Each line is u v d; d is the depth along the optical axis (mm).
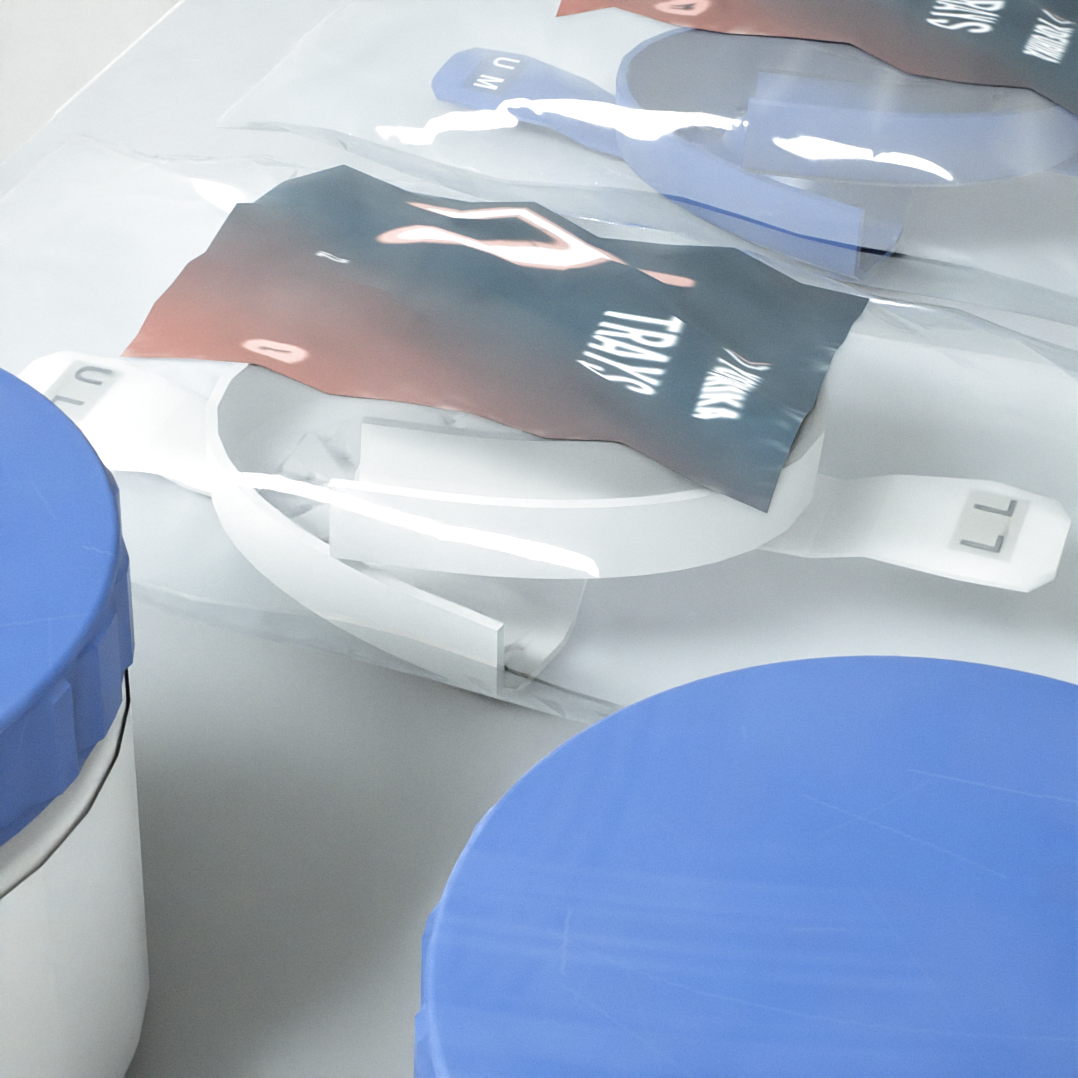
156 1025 334
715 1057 235
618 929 247
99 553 289
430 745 379
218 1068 329
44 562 288
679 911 249
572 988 241
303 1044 333
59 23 1401
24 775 275
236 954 345
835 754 268
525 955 244
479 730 382
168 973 342
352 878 357
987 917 250
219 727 380
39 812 279
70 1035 301
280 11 566
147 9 1376
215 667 391
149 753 375
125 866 307
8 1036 290
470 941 245
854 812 261
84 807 290
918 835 259
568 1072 232
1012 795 264
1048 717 274
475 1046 234
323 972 343
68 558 288
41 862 283
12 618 280
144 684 387
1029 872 255
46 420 309
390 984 342
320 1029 335
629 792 262
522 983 241
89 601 283
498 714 385
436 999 239
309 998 339
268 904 352
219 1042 333
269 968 343
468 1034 236
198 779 371
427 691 389
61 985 296
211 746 377
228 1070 329
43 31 1407
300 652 395
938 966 245
